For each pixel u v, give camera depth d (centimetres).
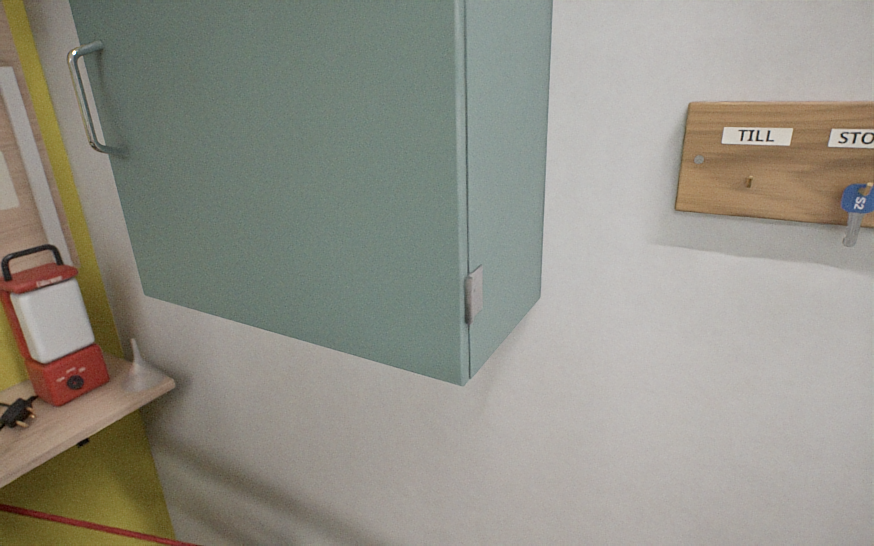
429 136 37.2
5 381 97.8
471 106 37.0
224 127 47.3
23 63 93.1
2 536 101.0
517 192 47.9
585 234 55.1
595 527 67.2
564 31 49.6
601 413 61.2
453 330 41.9
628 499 63.3
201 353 100.7
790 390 50.1
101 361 96.4
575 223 55.2
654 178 49.9
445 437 75.3
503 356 65.5
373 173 40.7
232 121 46.5
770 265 47.5
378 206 41.5
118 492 121.0
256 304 53.5
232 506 115.3
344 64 38.7
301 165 44.2
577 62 49.9
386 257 42.8
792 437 51.5
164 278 60.6
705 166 46.2
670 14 45.0
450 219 38.6
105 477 117.7
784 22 41.4
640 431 59.5
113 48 51.4
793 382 49.8
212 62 45.4
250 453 104.0
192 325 99.0
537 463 68.5
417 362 45.0
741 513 56.7
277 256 49.5
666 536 62.4
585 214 54.4
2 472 76.6
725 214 46.7
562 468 66.7
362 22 36.8
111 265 106.8
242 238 51.2
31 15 91.9
